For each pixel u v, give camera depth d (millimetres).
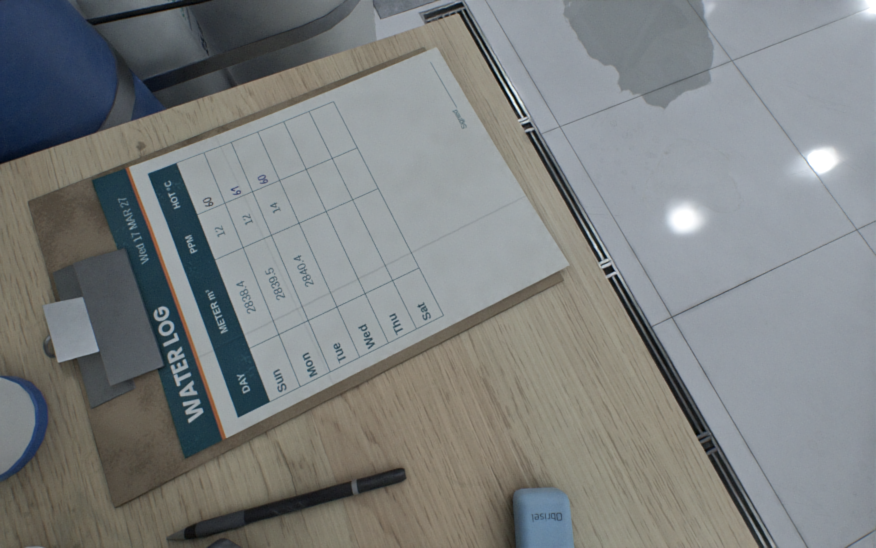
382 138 329
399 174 321
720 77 1312
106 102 405
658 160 1227
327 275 298
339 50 696
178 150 320
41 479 262
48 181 315
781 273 1145
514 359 290
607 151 1230
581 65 1308
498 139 336
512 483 269
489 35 1328
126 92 428
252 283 295
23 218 306
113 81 414
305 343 285
